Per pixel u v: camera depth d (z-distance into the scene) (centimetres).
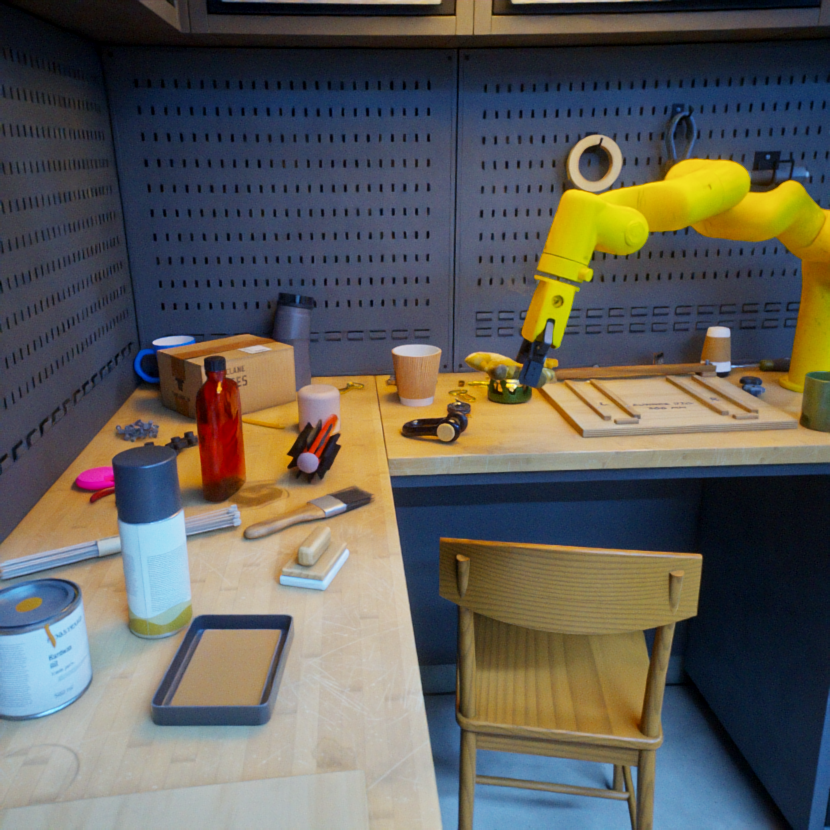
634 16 149.8
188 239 175.0
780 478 173.8
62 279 134.7
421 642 219.1
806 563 165.7
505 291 183.7
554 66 169.6
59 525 114.2
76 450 138.4
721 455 141.8
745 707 194.0
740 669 195.3
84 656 78.9
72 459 136.3
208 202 172.9
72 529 112.9
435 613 216.6
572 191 126.0
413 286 181.7
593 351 189.8
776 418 150.3
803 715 170.0
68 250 138.2
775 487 175.9
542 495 207.9
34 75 127.4
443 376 186.6
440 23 147.7
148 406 166.3
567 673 161.1
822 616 161.3
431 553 210.8
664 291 186.5
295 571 96.5
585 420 149.9
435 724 214.4
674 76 172.1
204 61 164.5
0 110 114.2
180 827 62.0
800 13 152.0
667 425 147.1
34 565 100.7
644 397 163.4
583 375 173.9
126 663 83.6
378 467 133.2
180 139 176.1
